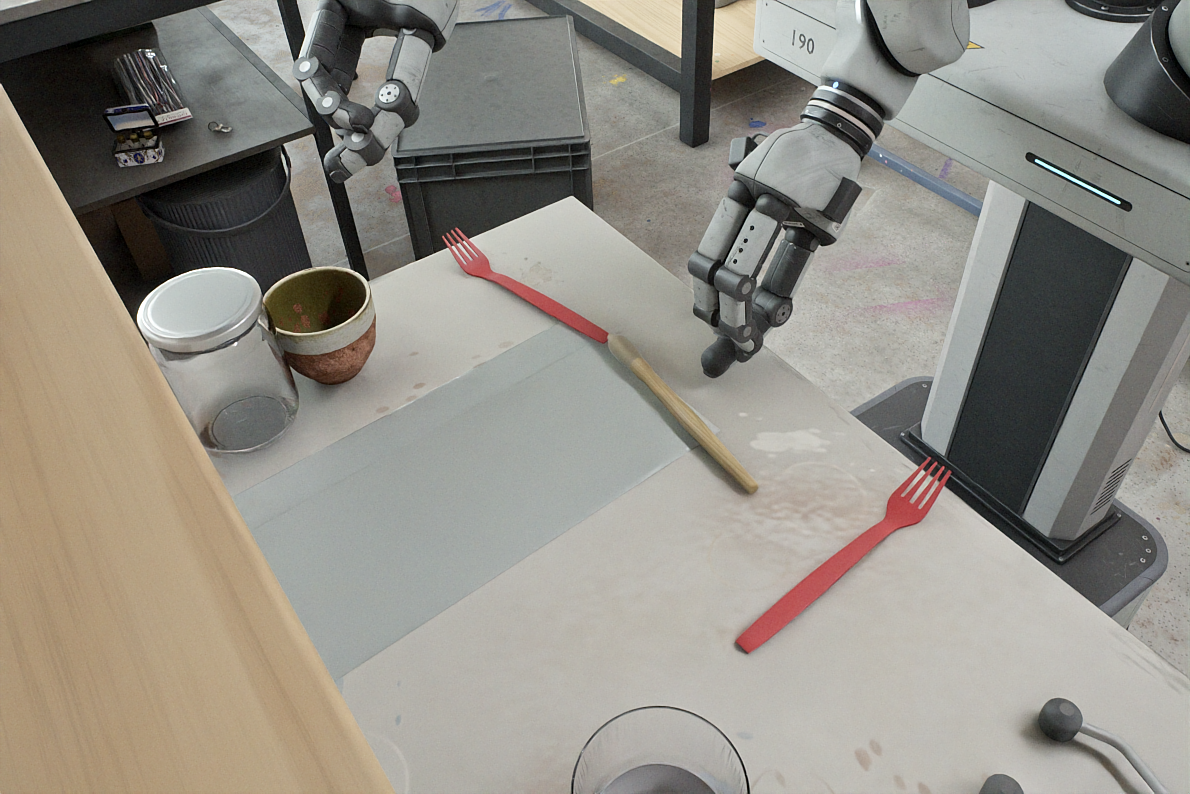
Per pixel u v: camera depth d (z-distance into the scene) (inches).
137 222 88.50
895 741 22.69
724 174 102.04
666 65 103.35
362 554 27.08
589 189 79.23
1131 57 29.37
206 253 81.15
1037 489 53.20
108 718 4.29
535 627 25.23
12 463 5.41
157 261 91.74
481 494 28.47
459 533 27.48
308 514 28.18
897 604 25.32
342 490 28.78
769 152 27.85
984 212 48.68
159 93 79.72
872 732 22.87
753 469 28.79
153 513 5.12
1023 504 54.53
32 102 82.41
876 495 27.92
